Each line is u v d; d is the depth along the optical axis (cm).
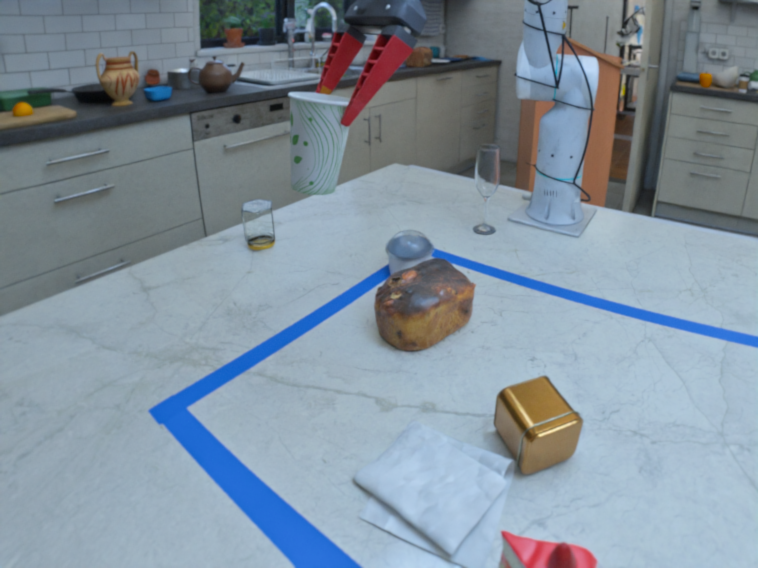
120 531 34.4
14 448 41.1
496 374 60.3
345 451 45.6
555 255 96.2
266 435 46.4
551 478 42.6
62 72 152.3
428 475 41.7
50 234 113.6
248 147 180.6
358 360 62.0
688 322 70.5
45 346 54.7
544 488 41.3
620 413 51.8
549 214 110.8
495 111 391.2
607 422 50.5
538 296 80.6
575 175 108.0
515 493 40.8
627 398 54.4
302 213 112.7
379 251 95.8
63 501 36.6
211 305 71.1
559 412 44.5
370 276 85.6
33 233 109.5
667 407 52.0
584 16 607.9
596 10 597.3
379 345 65.8
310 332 67.4
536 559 29.4
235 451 43.4
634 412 51.7
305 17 274.9
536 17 100.2
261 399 52.1
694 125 257.1
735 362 59.1
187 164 156.1
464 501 38.7
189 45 203.6
